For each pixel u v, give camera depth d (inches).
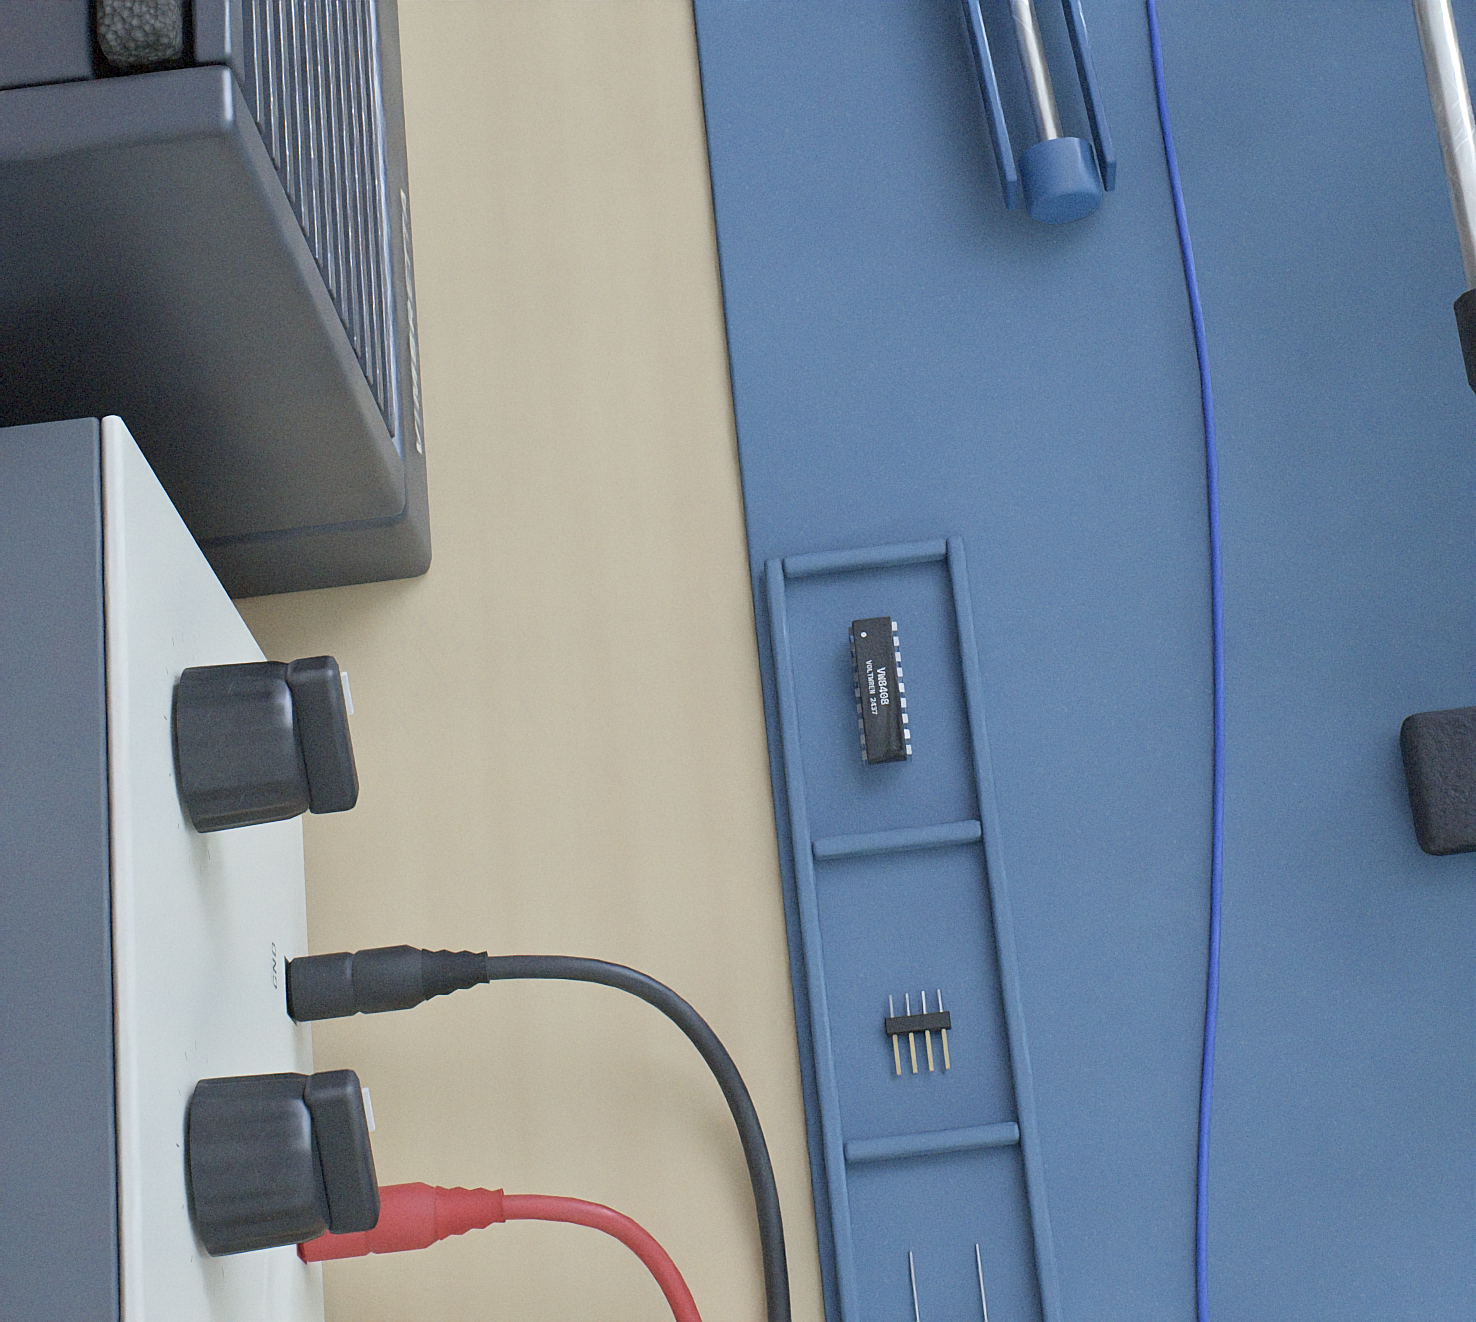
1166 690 23.91
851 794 23.74
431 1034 23.33
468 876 23.75
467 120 26.04
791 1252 22.65
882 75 25.90
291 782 19.81
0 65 18.76
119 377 21.11
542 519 24.75
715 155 25.71
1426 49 22.70
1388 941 23.15
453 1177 22.95
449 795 23.98
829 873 23.53
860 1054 23.04
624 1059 23.20
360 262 22.81
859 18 26.10
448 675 24.33
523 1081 23.18
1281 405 24.70
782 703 23.86
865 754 23.61
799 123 25.78
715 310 25.32
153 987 18.62
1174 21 25.95
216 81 18.65
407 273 25.04
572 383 25.15
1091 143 25.59
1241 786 23.62
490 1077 23.20
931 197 25.48
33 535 19.23
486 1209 21.85
